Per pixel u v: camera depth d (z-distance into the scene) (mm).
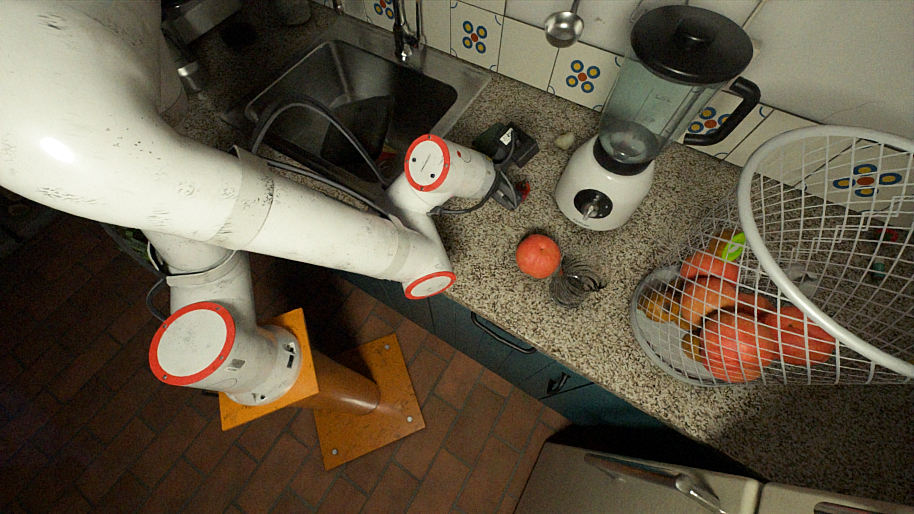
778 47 624
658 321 596
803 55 614
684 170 814
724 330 482
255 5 1132
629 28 725
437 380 1477
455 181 499
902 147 401
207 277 523
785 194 781
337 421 1396
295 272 1703
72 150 198
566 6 756
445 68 980
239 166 280
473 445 1365
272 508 1286
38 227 1810
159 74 273
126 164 215
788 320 497
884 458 555
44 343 1564
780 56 632
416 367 1498
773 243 727
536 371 968
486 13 854
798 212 759
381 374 1473
